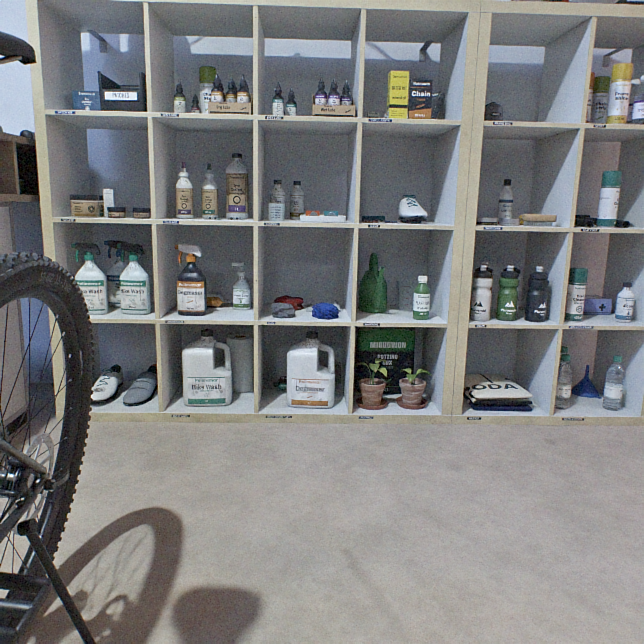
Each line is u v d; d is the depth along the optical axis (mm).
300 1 1891
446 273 2155
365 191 2501
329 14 1968
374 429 2148
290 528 1482
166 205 2181
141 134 2425
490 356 2670
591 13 1925
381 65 2398
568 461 1910
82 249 2109
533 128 2037
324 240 2539
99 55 2358
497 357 2672
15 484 877
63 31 2081
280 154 2459
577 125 2000
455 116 2060
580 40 2011
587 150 2493
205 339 2222
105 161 2443
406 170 2488
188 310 2159
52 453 1014
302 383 2220
